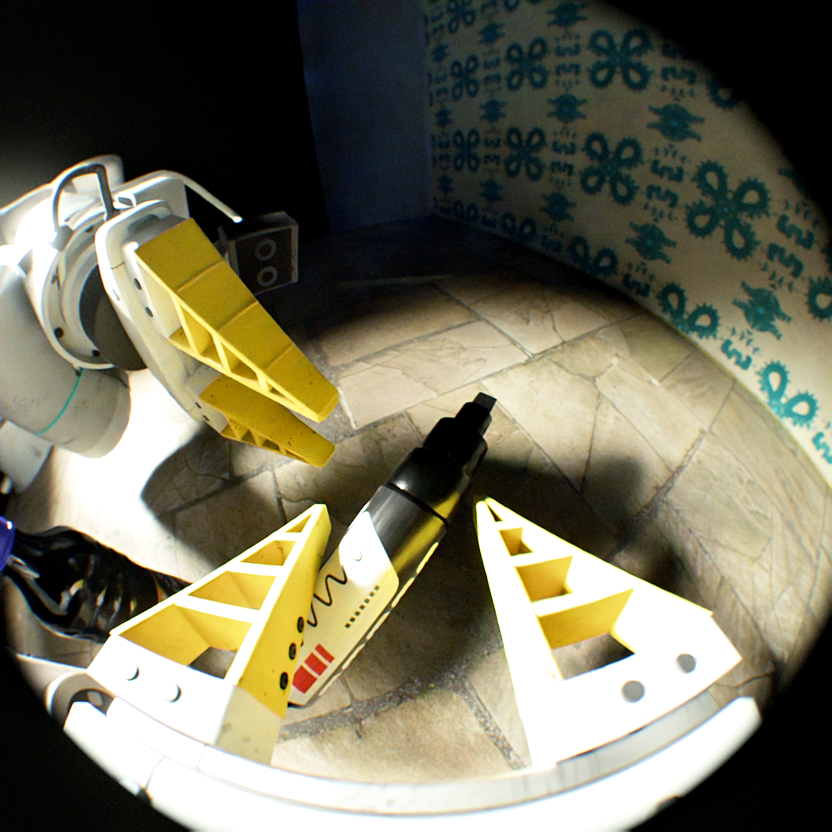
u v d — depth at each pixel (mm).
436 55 414
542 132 385
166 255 56
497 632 151
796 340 165
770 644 74
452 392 291
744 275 213
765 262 172
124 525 200
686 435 232
